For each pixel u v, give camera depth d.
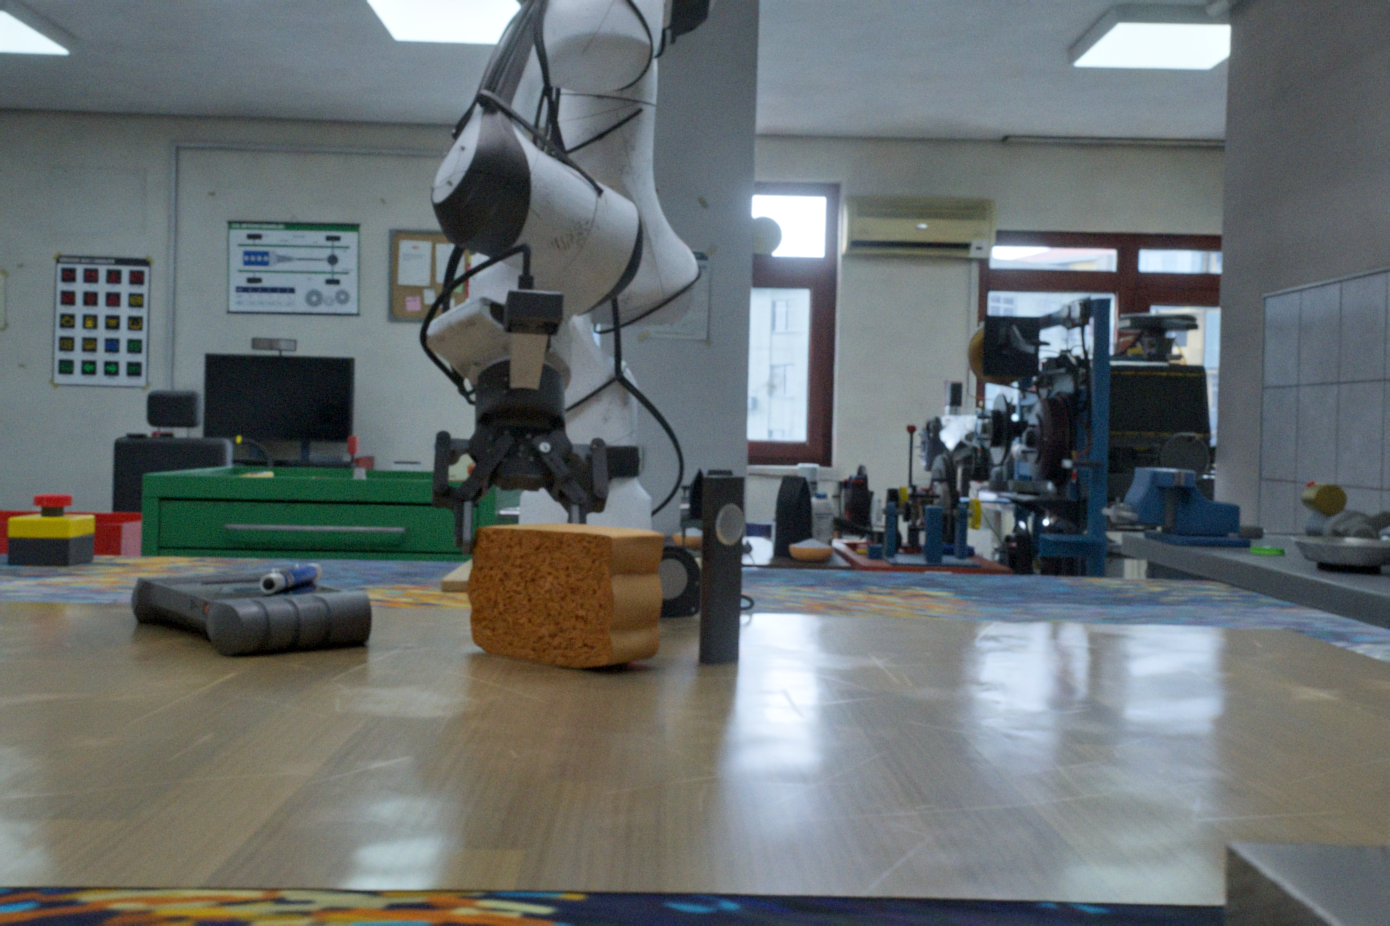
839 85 6.239
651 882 0.513
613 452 1.462
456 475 2.657
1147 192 7.326
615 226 1.101
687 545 3.859
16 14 5.350
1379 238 2.975
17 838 0.553
